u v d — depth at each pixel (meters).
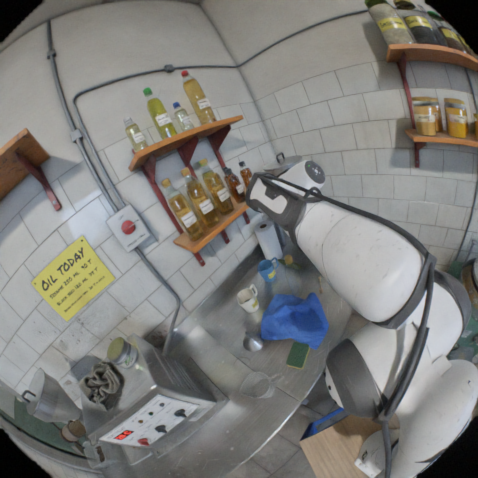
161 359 0.462
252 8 0.394
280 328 0.634
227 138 0.823
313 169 0.373
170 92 0.574
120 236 0.500
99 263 0.506
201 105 0.554
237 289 0.941
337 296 0.638
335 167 0.867
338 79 0.517
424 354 0.068
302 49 0.497
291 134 0.923
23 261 0.294
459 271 0.377
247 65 0.736
